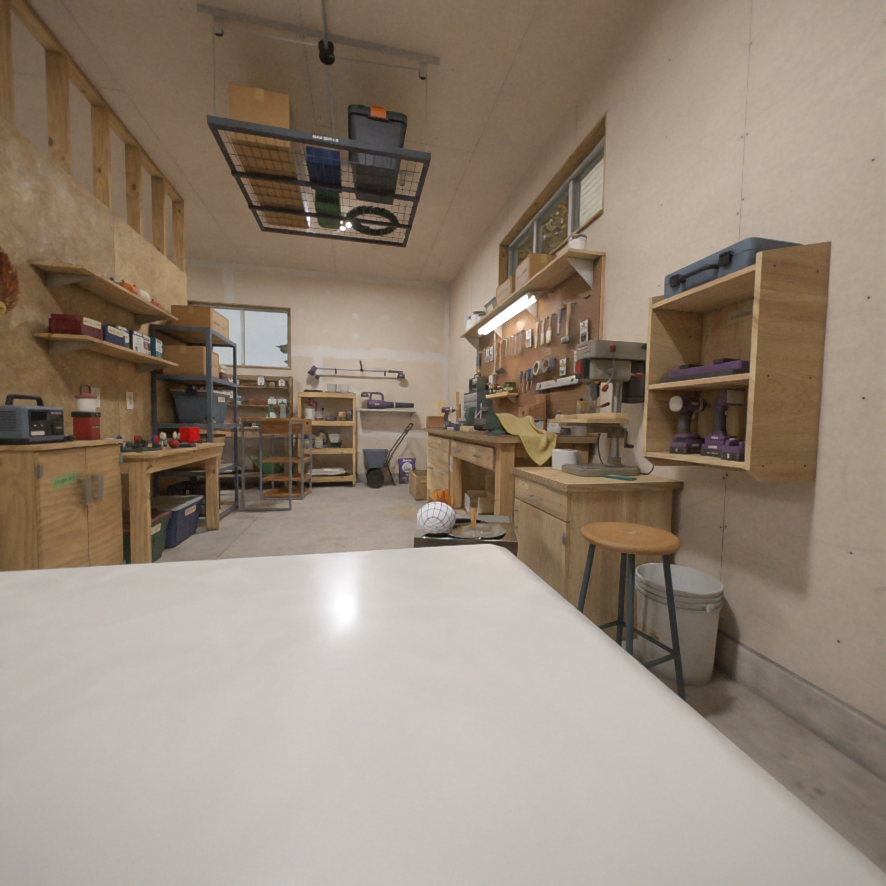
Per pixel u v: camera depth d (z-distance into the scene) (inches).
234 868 2.04
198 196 151.64
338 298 229.67
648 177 77.74
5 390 75.67
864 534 44.54
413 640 4.19
